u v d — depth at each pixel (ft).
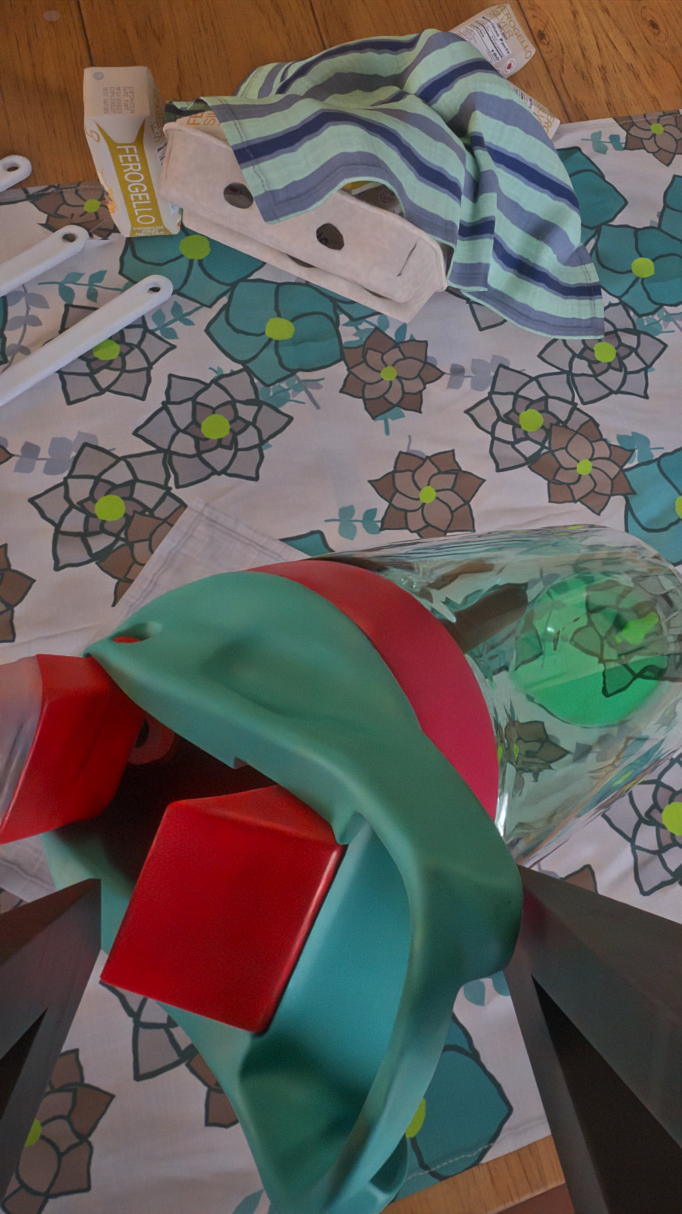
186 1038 1.520
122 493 1.859
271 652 0.482
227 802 0.413
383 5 2.510
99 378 1.944
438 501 1.965
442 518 1.951
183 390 1.968
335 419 2.001
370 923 0.427
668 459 2.101
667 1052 0.277
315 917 0.425
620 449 2.090
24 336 1.955
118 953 0.416
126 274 2.053
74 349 1.930
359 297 1.866
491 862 0.386
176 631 0.492
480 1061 1.576
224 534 1.857
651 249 2.330
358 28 2.462
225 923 0.417
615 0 2.673
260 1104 0.425
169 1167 1.451
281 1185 0.391
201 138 1.659
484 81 2.043
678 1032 0.271
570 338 2.179
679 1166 0.333
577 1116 0.344
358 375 2.053
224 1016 0.427
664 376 2.187
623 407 2.134
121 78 1.841
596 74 2.544
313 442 1.970
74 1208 1.412
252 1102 0.424
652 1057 0.287
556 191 2.151
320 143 1.625
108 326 1.964
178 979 0.421
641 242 2.334
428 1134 1.525
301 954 0.426
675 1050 0.273
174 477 1.890
